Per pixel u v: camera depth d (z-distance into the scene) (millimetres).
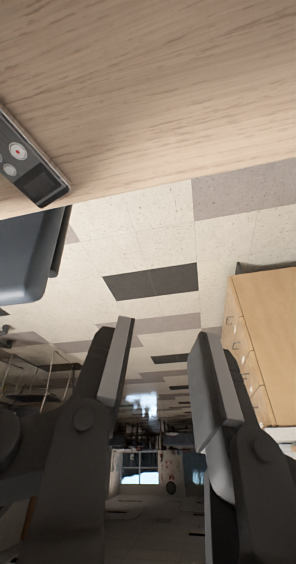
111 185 200
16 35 129
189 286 1547
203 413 72
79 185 200
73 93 149
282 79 145
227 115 159
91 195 208
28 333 2117
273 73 143
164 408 5691
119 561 4677
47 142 172
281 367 955
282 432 816
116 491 11816
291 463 58
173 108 156
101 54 135
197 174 193
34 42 131
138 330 2081
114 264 1362
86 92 149
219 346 84
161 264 1366
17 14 123
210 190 984
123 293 1605
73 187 201
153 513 8227
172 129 166
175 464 11972
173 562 4605
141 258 1323
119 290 1576
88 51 134
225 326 1653
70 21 125
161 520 7467
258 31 129
